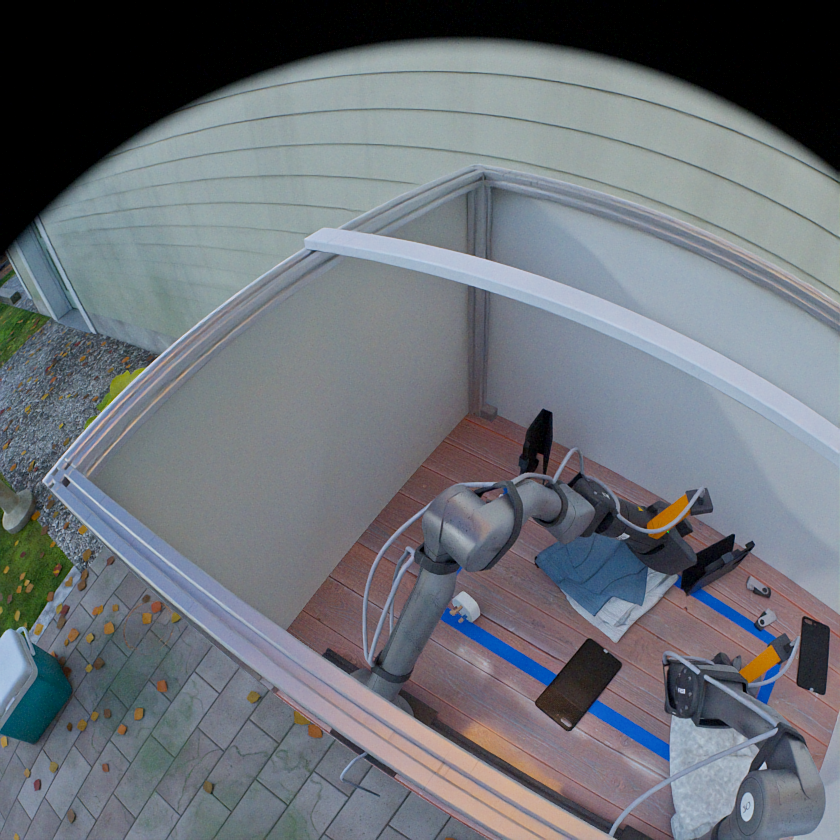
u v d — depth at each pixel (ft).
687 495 2.400
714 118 1.491
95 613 6.282
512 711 3.034
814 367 1.965
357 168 3.041
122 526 1.145
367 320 2.223
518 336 3.035
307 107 2.485
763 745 1.441
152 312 6.931
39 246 7.338
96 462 1.306
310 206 3.655
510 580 3.330
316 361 2.112
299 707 3.051
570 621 3.227
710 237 1.709
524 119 2.128
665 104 1.569
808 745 2.895
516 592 3.300
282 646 1.019
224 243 4.597
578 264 2.316
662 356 1.299
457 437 3.755
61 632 6.204
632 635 3.190
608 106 1.775
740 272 1.734
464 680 3.104
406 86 2.114
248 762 5.603
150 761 5.576
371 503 3.345
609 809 2.818
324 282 1.819
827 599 3.202
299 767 5.590
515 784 0.921
